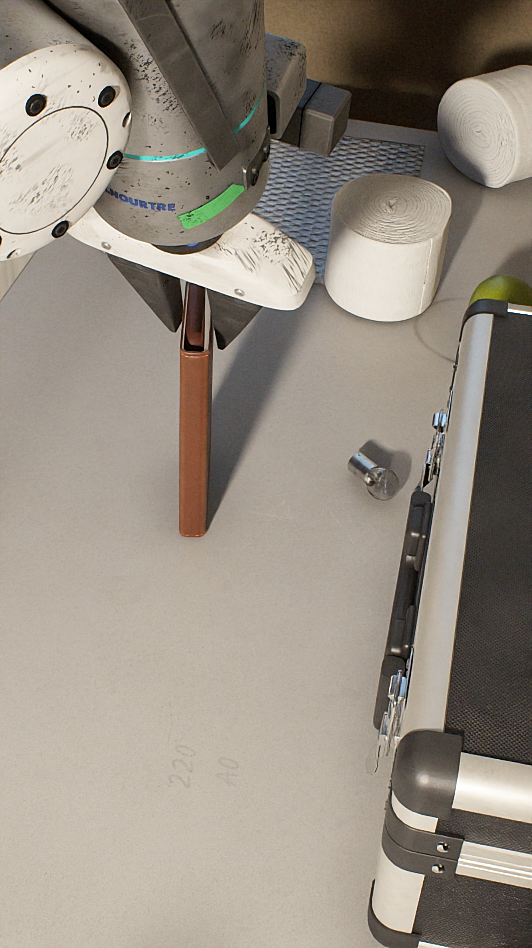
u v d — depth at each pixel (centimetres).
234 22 53.1
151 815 69.8
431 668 59.1
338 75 161.2
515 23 152.2
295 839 69.1
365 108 163.2
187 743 73.5
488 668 59.3
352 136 132.5
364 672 78.2
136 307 106.9
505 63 155.5
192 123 55.6
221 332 79.1
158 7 49.4
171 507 88.5
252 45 55.7
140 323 105.2
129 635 79.5
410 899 60.4
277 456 93.2
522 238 118.4
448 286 111.6
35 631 79.4
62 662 77.6
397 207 105.9
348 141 131.6
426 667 59.3
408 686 63.5
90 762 72.2
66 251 113.0
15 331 103.5
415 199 107.1
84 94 50.0
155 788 71.1
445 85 158.9
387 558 85.7
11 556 84.2
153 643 79.1
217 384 99.4
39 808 69.8
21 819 69.2
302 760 73.0
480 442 71.8
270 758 73.0
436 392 99.9
